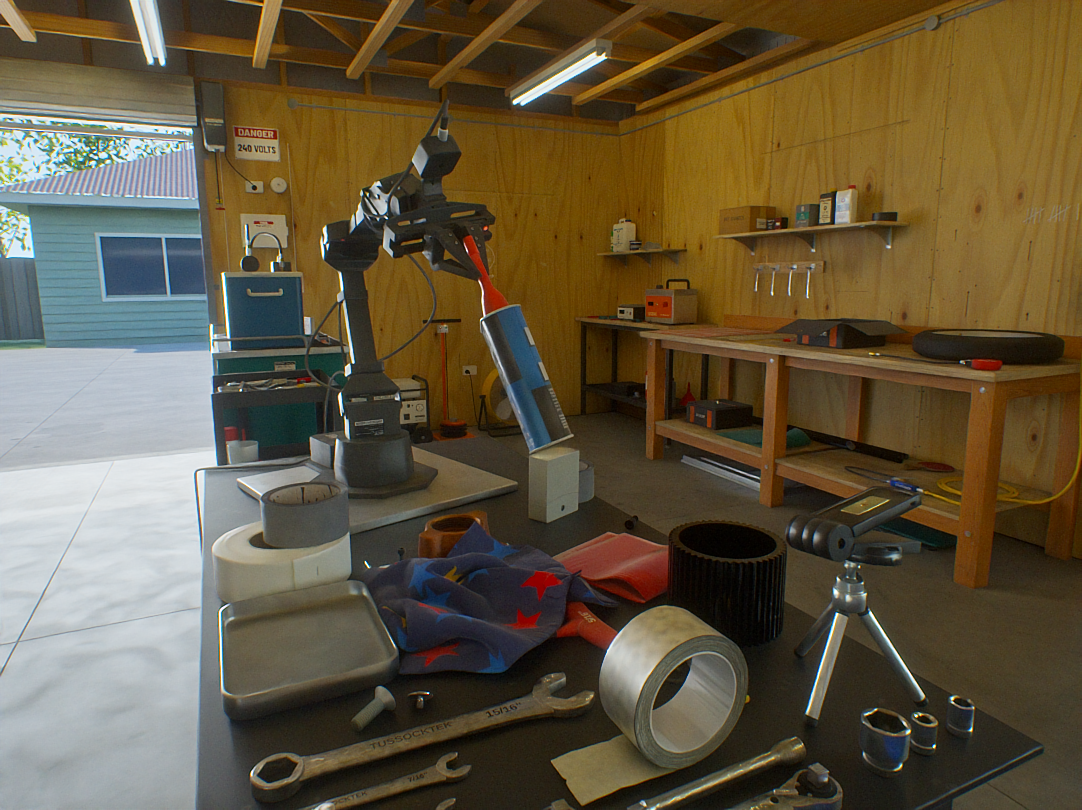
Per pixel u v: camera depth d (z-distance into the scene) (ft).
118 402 23.742
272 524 2.617
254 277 10.420
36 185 41.491
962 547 9.200
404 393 16.884
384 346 18.007
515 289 19.379
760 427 14.843
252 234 15.948
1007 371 8.581
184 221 45.800
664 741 1.670
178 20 15.199
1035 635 7.945
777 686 2.005
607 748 1.727
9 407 22.934
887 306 12.537
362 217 3.363
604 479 14.237
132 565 10.083
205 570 2.837
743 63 14.494
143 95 14.081
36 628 8.265
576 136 19.490
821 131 13.555
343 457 3.734
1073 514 9.919
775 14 11.520
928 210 11.683
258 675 2.062
